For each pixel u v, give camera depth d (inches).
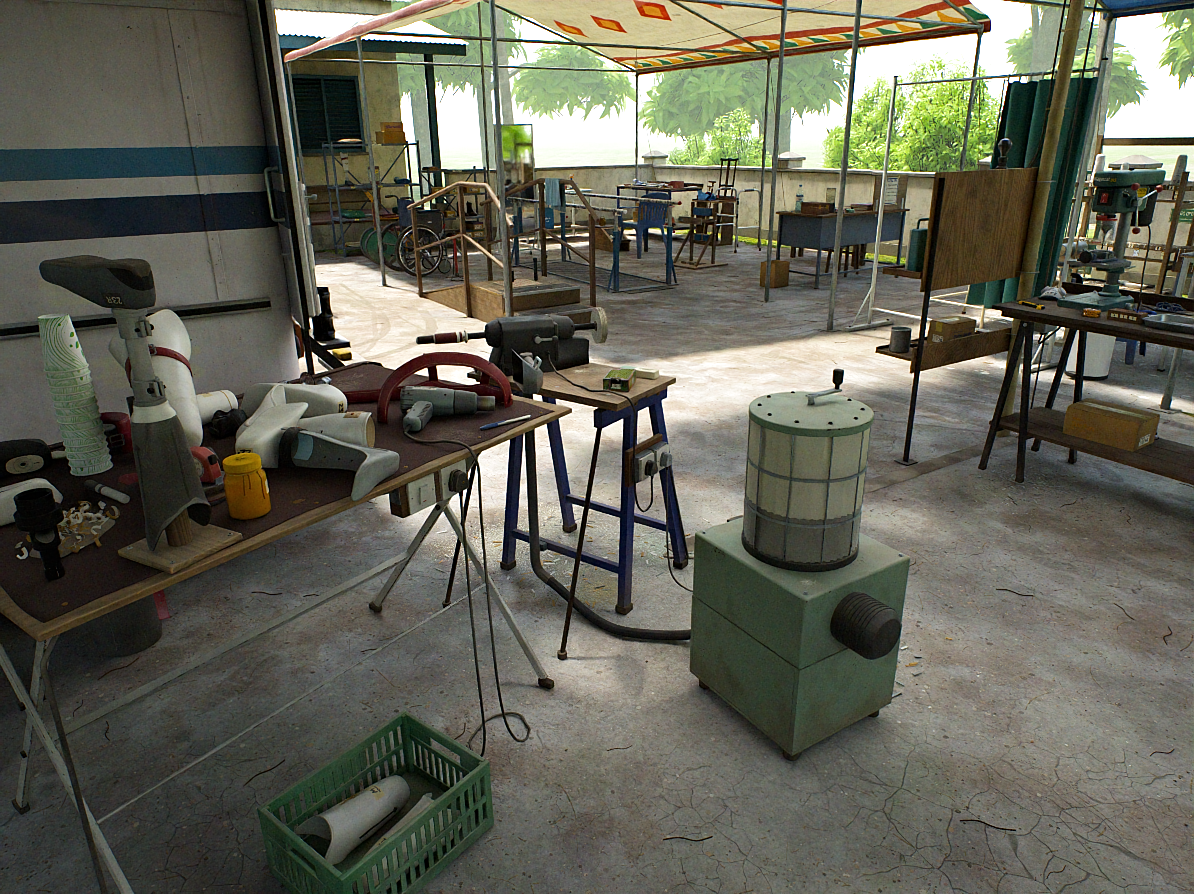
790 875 69.89
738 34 419.83
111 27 91.10
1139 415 137.46
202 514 56.14
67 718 90.21
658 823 75.38
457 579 117.75
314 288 107.83
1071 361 210.67
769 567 80.24
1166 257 279.27
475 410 80.56
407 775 80.69
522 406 83.52
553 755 83.86
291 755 84.32
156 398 51.08
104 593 49.74
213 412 78.76
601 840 73.63
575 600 108.87
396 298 330.06
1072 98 199.61
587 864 71.21
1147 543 125.42
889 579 81.01
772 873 70.10
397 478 66.27
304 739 86.56
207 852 72.89
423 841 69.54
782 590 77.12
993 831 74.01
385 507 141.31
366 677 96.45
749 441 81.76
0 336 93.42
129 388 102.59
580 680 95.41
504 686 94.54
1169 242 277.61
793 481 76.71
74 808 77.92
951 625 105.16
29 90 88.91
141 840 74.23
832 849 72.38
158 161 97.18
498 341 105.92
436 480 70.34
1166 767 81.20
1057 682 93.96
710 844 73.07
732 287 344.41
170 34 94.18
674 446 167.48
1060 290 144.65
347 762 74.78
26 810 77.33
